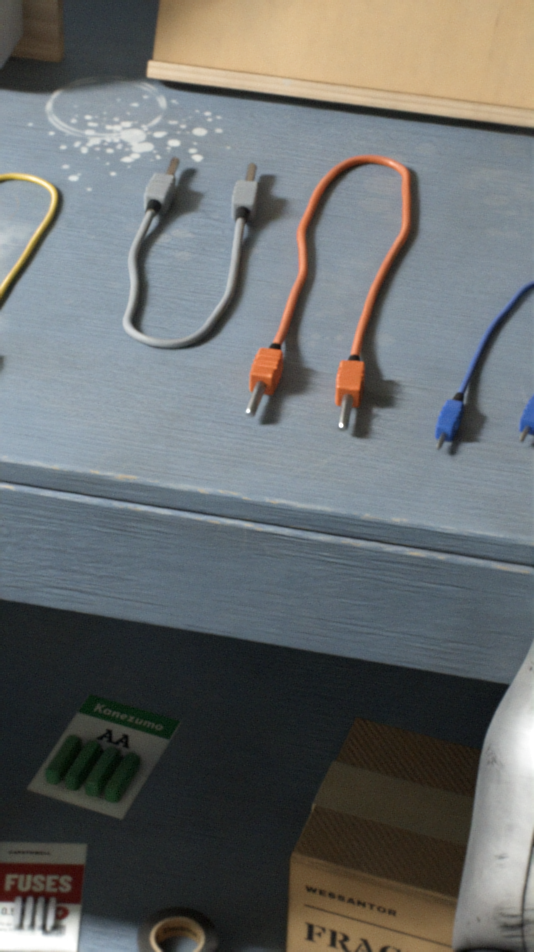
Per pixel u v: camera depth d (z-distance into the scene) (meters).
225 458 1.388
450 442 1.404
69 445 1.395
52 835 1.942
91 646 2.115
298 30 1.690
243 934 1.866
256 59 1.698
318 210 1.594
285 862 1.925
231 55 1.701
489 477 1.380
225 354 1.467
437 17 1.672
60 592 1.436
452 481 1.376
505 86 1.670
